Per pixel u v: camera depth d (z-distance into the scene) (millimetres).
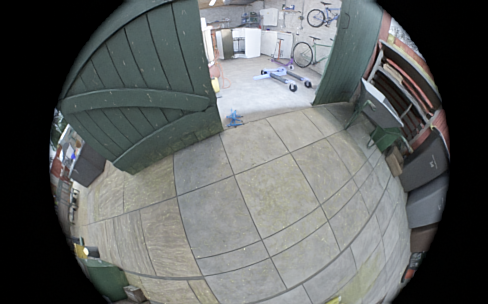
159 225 558
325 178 728
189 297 298
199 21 214
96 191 560
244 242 549
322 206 632
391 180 647
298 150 846
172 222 582
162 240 507
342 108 1207
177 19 155
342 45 441
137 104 361
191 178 740
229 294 357
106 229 382
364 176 712
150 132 561
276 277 424
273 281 410
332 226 555
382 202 557
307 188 700
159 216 590
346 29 269
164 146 719
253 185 720
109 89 183
